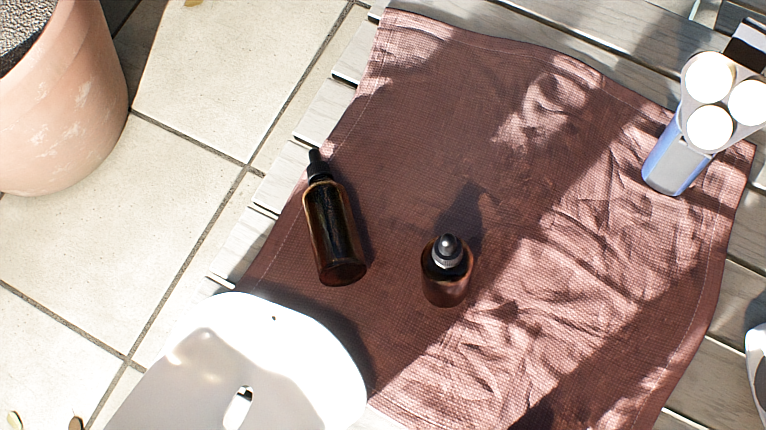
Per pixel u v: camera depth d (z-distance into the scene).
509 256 0.615
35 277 1.396
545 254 0.614
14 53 1.106
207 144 1.472
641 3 0.693
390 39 0.690
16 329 1.365
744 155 0.634
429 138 0.655
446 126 0.658
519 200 0.630
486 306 0.602
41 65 1.071
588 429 0.565
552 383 0.578
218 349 0.590
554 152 0.644
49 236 1.423
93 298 1.377
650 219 0.620
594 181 0.634
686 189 0.627
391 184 0.641
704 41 0.676
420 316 0.602
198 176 1.449
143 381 0.580
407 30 0.692
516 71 0.671
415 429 0.574
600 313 0.595
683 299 0.596
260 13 1.567
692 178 0.584
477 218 0.627
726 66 0.472
